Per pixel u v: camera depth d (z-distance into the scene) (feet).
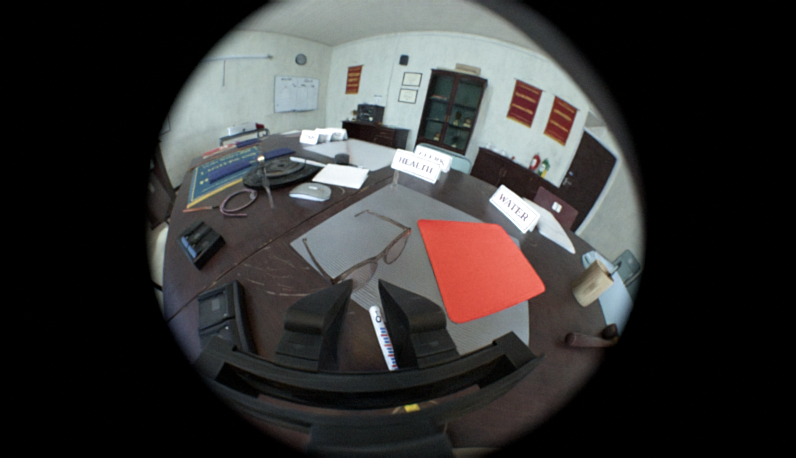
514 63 4.196
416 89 7.760
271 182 1.102
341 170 1.491
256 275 0.523
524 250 1.045
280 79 6.603
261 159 0.646
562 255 1.089
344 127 9.652
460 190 1.770
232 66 3.158
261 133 7.885
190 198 0.716
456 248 0.906
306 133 2.553
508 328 0.516
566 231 1.667
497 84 5.419
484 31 3.594
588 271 0.608
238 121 5.841
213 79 2.643
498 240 1.053
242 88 4.747
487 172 7.013
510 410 0.208
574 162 4.862
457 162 3.311
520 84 4.706
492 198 1.694
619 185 2.835
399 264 0.758
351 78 9.066
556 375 0.262
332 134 2.769
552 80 3.502
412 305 0.240
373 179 1.545
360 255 0.758
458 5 2.333
